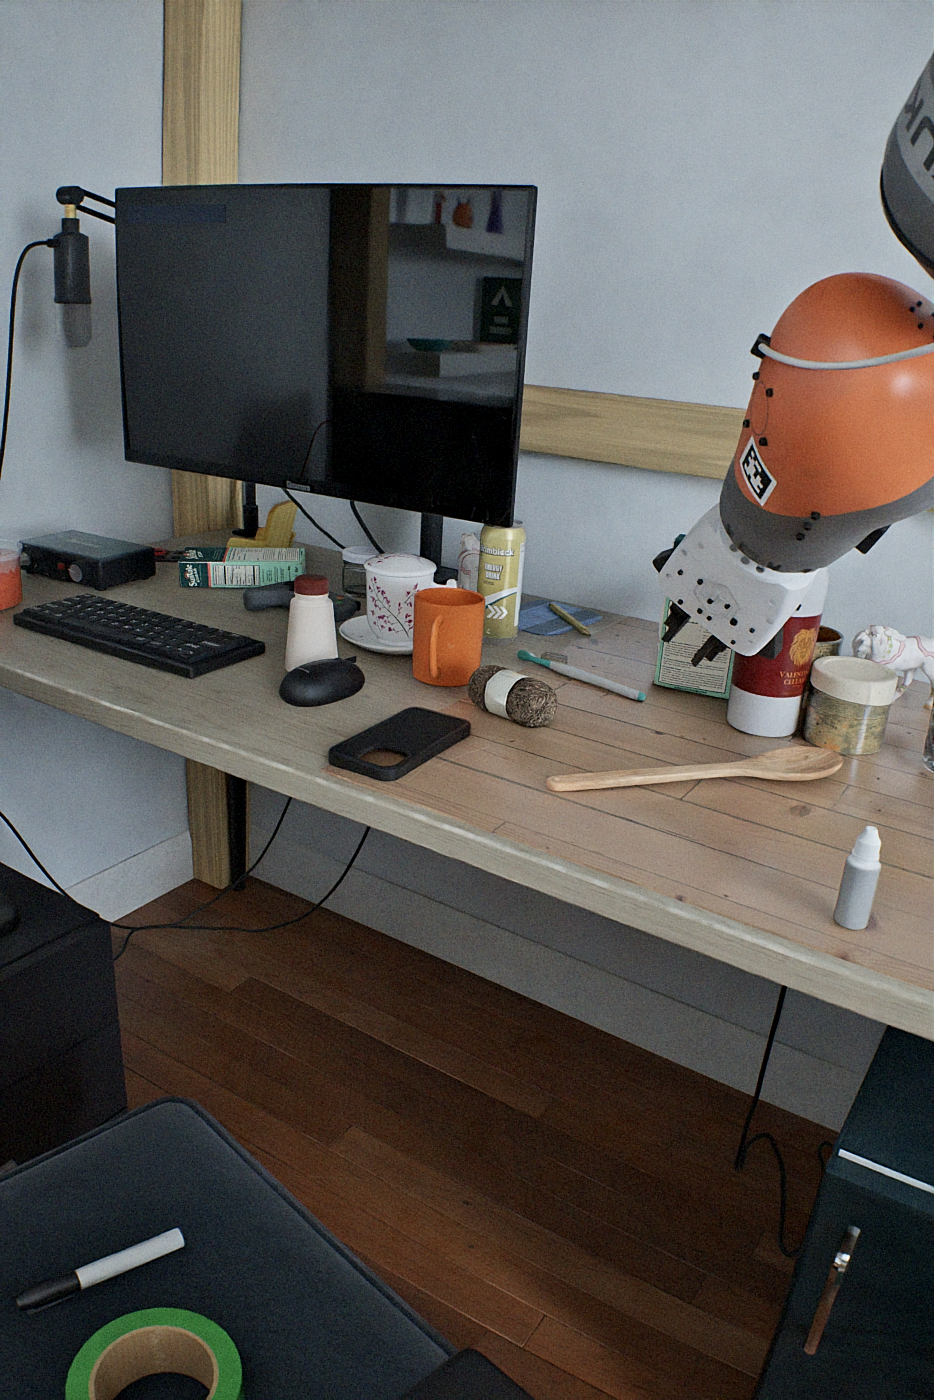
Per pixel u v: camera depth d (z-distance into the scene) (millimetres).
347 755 952
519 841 848
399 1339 731
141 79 1567
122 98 1550
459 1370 480
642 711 1136
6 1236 783
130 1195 832
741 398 1358
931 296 1200
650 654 1326
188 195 1272
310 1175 1447
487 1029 1760
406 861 1933
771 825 901
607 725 1092
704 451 1361
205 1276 773
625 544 1506
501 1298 1280
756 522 674
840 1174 865
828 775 1008
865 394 544
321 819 2024
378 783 928
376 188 1152
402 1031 1742
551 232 1430
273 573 1490
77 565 1413
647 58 1287
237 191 1237
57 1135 1134
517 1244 1360
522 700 1050
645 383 1421
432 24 1426
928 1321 853
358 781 929
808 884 812
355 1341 725
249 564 1480
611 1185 1464
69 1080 1131
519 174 1429
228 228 1260
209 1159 876
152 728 1041
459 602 1211
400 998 1822
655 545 1482
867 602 1347
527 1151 1514
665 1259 1349
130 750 1929
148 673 1156
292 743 1004
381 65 1488
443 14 1413
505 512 1200
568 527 1548
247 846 2140
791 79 1205
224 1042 1690
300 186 1196
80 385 1642
